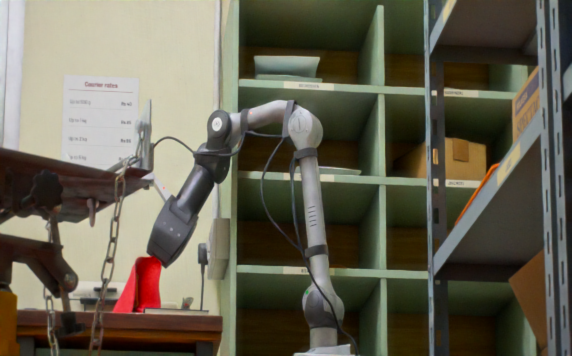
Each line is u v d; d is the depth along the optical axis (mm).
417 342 4213
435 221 4222
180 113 4292
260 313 4182
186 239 3748
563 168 2210
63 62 4285
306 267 3860
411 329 4219
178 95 4302
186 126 4286
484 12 3113
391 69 4368
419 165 4051
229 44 4075
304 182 3703
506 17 3135
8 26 4320
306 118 3714
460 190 3970
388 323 4215
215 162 3800
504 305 4135
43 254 2297
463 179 4010
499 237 2995
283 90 3962
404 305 4141
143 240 4206
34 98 4254
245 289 3991
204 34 4347
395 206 4098
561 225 2219
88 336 3429
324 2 4063
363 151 4205
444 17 3084
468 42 3253
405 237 4271
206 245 4000
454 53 3263
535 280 2522
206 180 3793
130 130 4261
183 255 4210
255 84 3944
